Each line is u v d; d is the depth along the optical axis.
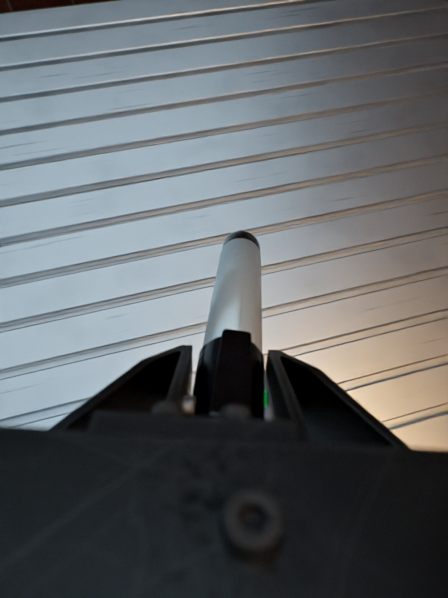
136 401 0.096
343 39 0.577
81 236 0.460
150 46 0.549
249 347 0.101
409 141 0.532
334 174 0.509
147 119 0.513
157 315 0.440
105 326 0.432
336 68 0.560
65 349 0.422
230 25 0.569
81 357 0.433
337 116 0.536
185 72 0.543
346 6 0.596
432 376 0.442
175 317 0.440
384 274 0.473
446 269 0.495
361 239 0.485
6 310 0.430
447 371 0.444
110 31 0.551
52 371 0.415
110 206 0.474
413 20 0.598
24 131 0.506
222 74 0.543
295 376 0.101
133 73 0.533
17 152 0.486
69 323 0.430
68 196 0.474
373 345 0.447
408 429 0.423
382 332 0.465
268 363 0.105
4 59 0.525
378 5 0.602
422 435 0.422
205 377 0.097
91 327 0.431
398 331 0.454
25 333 0.424
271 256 0.470
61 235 0.459
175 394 0.077
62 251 0.453
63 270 0.455
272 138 0.518
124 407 0.092
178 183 0.489
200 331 0.450
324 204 0.495
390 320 0.457
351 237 0.485
